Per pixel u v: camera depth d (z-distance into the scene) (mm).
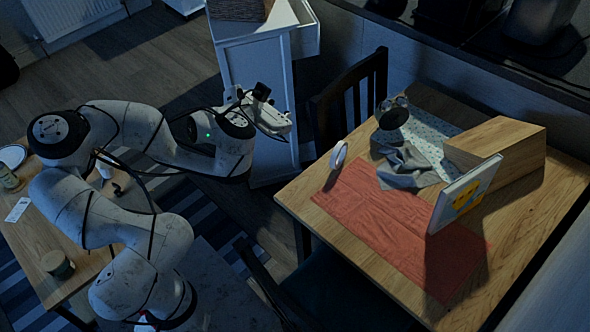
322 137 1519
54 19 3193
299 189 1388
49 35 3229
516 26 1484
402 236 1245
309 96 2464
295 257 2051
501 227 1238
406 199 1327
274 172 2310
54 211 854
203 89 2940
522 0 1423
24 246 1716
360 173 1409
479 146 1312
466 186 1116
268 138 2101
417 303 1115
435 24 1641
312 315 1303
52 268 1524
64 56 3348
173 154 1021
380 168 1405
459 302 1108
